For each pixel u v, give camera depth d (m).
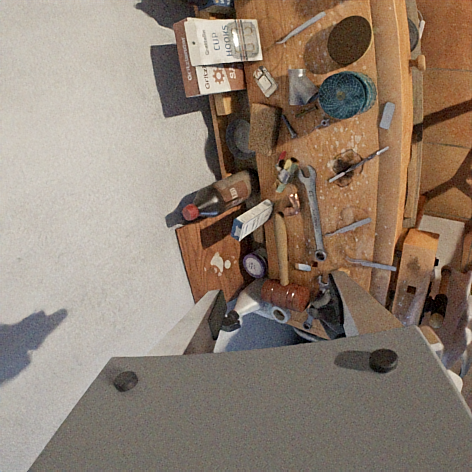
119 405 0.058
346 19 0.412
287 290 0.768
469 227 1.112
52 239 0.523
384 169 0.519
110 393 0.062
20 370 0.499
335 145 0.564
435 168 1.119
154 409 0.055
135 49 0.559
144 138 0.641
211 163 0.816
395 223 0.551
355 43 0.427
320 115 0.553
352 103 0.432
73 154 0.523
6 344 0.473
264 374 0.060
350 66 0.466
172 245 0.772
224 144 0.774
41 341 0.533
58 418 0.581
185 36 0.496
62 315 0.567
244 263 0.891
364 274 0.652
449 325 0.752
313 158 0.610
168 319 0.807
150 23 0.563
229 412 0.051
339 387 0.050
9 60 0.378
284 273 0.771
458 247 1.004
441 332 0.756
